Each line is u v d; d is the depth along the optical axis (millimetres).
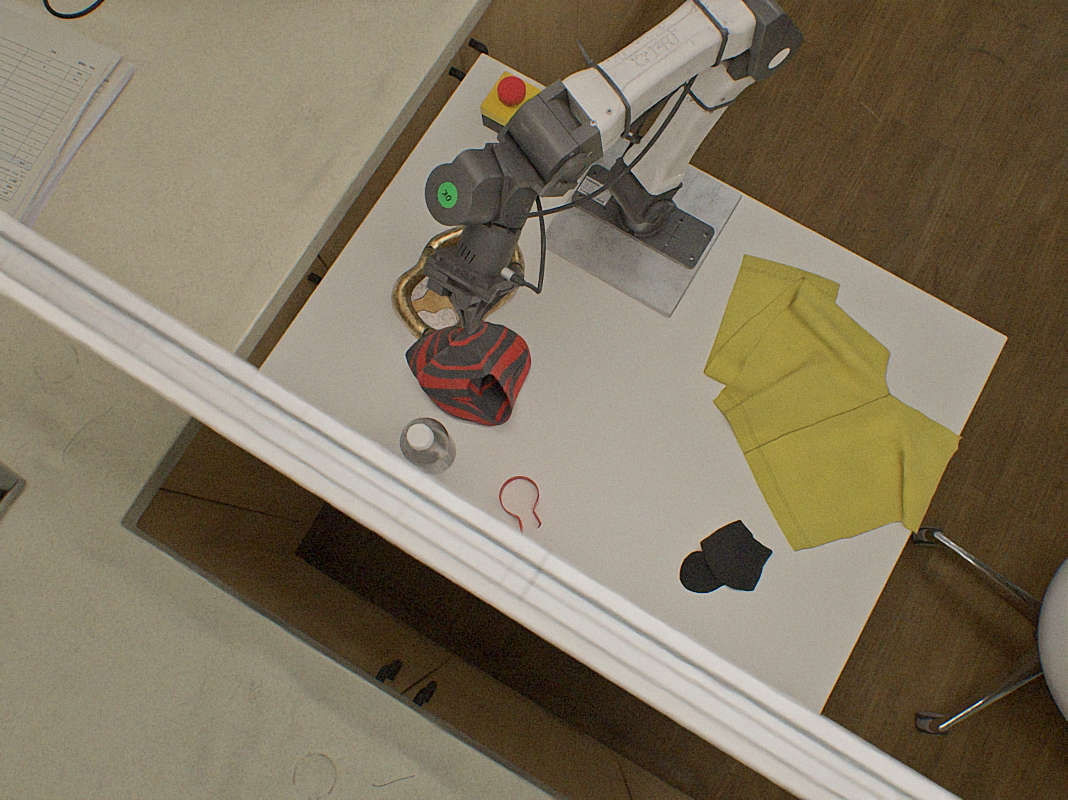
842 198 2177
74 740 1040
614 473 1132
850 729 1885
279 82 1248
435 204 788
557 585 296
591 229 1194
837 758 283
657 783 1766
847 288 1191
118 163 1218
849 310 1183
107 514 1104
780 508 1119
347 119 1233
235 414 306
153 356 311
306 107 1238
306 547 1978
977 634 1931
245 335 1160
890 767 278
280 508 1728
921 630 1933
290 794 1026
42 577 1085
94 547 1094
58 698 1051
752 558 1086
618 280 1177
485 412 1150
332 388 1159
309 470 302
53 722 1045
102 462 1119
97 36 1266
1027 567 1964
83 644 1066
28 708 1049
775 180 2189
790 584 1099
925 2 2310
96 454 1122
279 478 1635
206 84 1247
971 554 1972
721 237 1209
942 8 2306
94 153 1222
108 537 1097
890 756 1871
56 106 1187
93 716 1046
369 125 1231
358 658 1289
